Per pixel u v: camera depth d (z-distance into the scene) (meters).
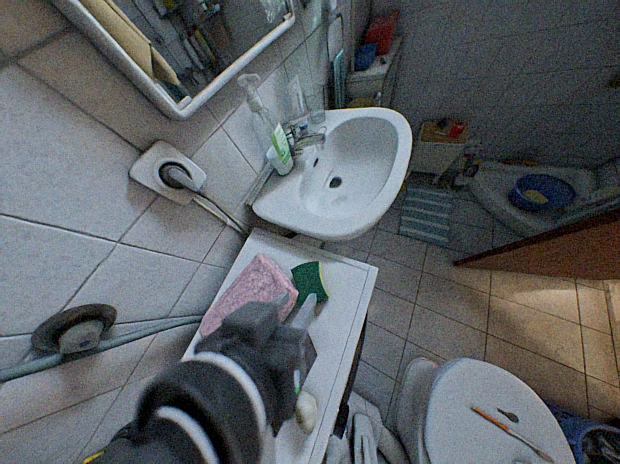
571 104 0.681
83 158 0.163
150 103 0.197
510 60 0.658
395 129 0.385
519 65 0.658
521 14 0.553
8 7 0.108
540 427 0.365
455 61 0.738
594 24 0.504
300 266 0.307
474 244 0.940
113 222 0.201
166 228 0.262
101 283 0.207
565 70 0.613
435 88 0.863
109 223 0.198
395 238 1.112
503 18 0.578
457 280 0.889
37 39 0.122
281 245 0.374
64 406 0.204
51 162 0.147
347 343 0.250
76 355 0.181
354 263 0.305
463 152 0.972
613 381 0.565
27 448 0.182
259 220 0.486
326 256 0.330
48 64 0.129
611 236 0.381
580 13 0.500
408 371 0.768
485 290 0.827
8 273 0.142
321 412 0.220
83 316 0.192
